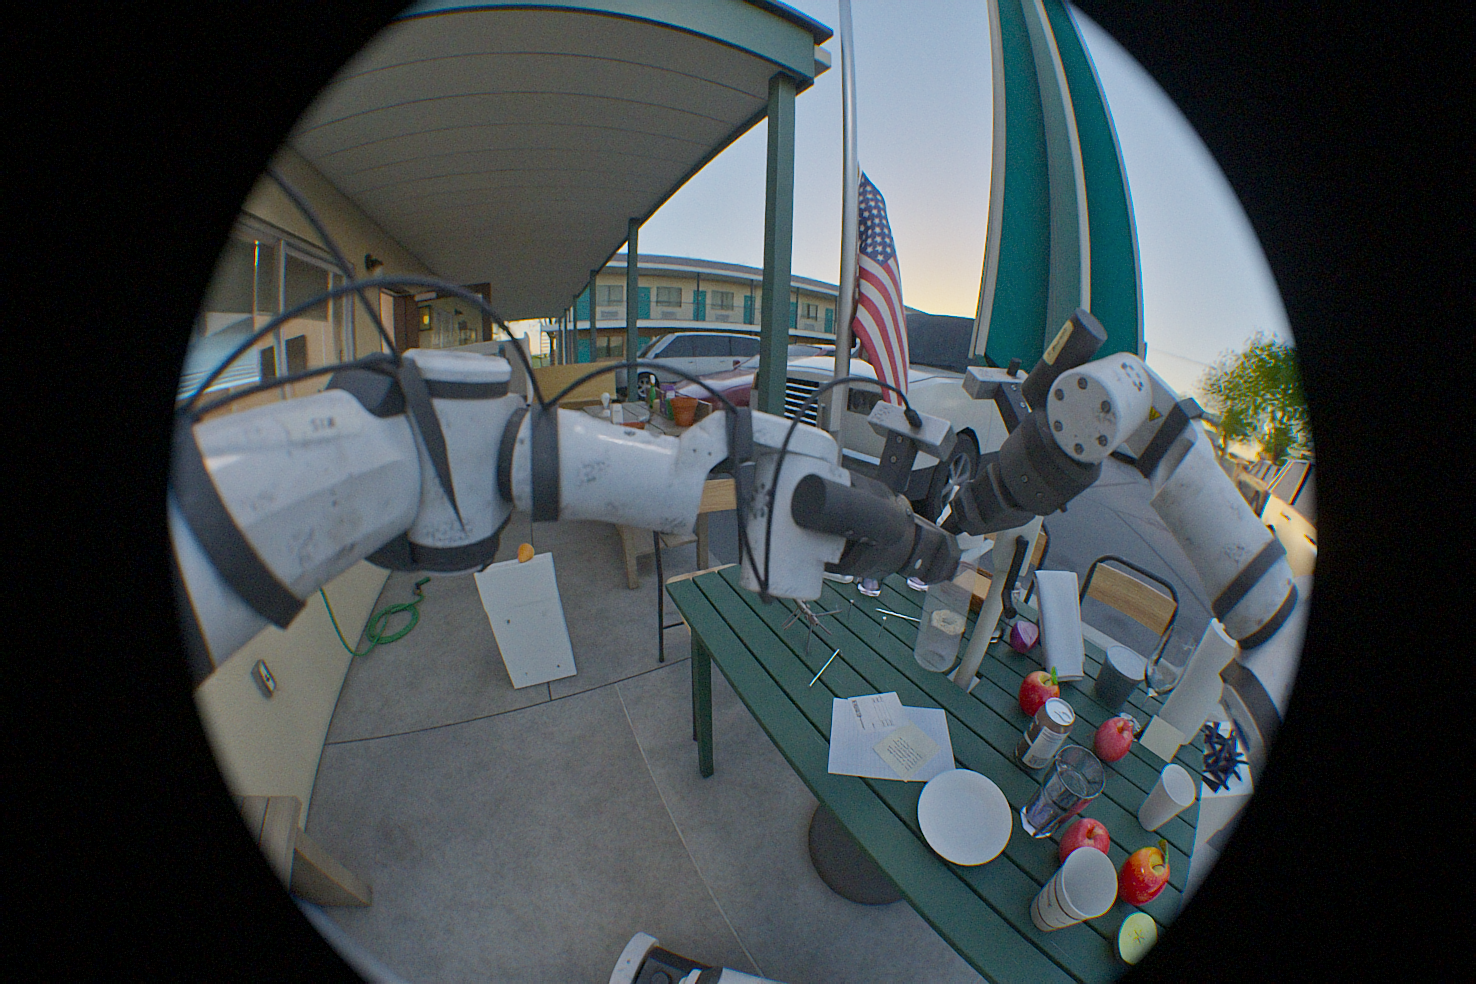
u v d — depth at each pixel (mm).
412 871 589
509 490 223
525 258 3706
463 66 619
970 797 411
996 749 482
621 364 194
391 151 906
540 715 1303
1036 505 291
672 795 1079
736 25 769
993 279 386
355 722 972
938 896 293
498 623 1277
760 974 570
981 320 414
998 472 337
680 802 1058
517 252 3397
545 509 224
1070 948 163
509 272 4216
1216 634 314
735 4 717
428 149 1055
